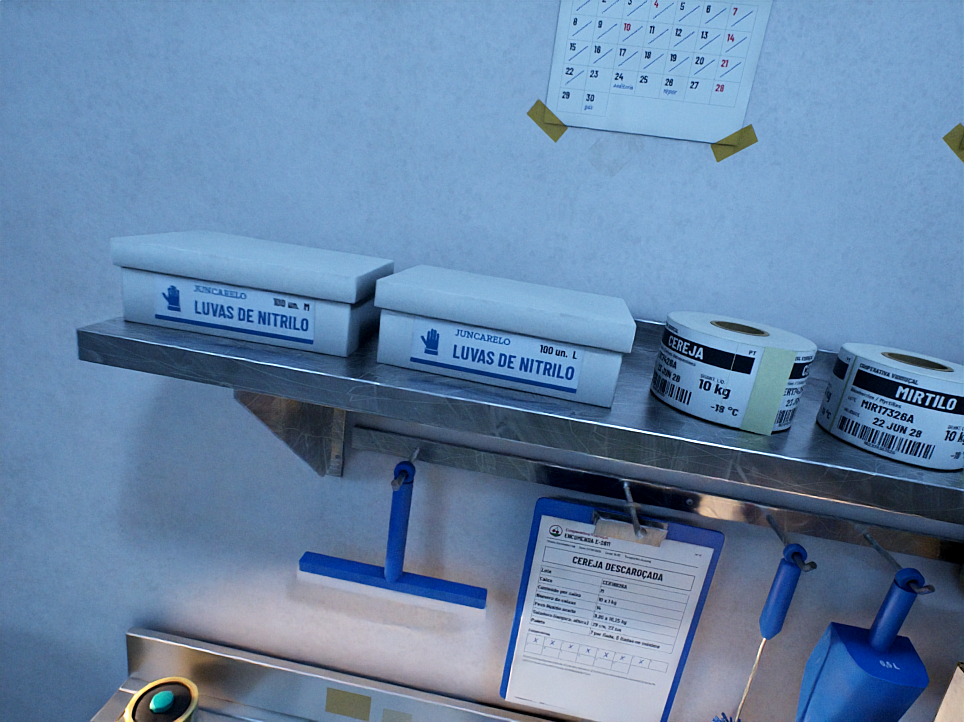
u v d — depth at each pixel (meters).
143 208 0.683
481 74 0.593
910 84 0.546
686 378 0.445
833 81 0.554
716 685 0.774
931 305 0.600
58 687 0.944
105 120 0.658
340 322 0.452
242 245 0.506
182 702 0.790
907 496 0.388
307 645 0.848
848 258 0.598
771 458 0.393
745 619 0.738
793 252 0.603
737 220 0.601
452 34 0.585
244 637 0.859
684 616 0.682
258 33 0.609
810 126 0.567
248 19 0.607
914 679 0.591
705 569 0.660
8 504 0.844
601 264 0.632
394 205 0.643
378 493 0.756
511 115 0.600
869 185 0.576
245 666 0.828
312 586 0.815
